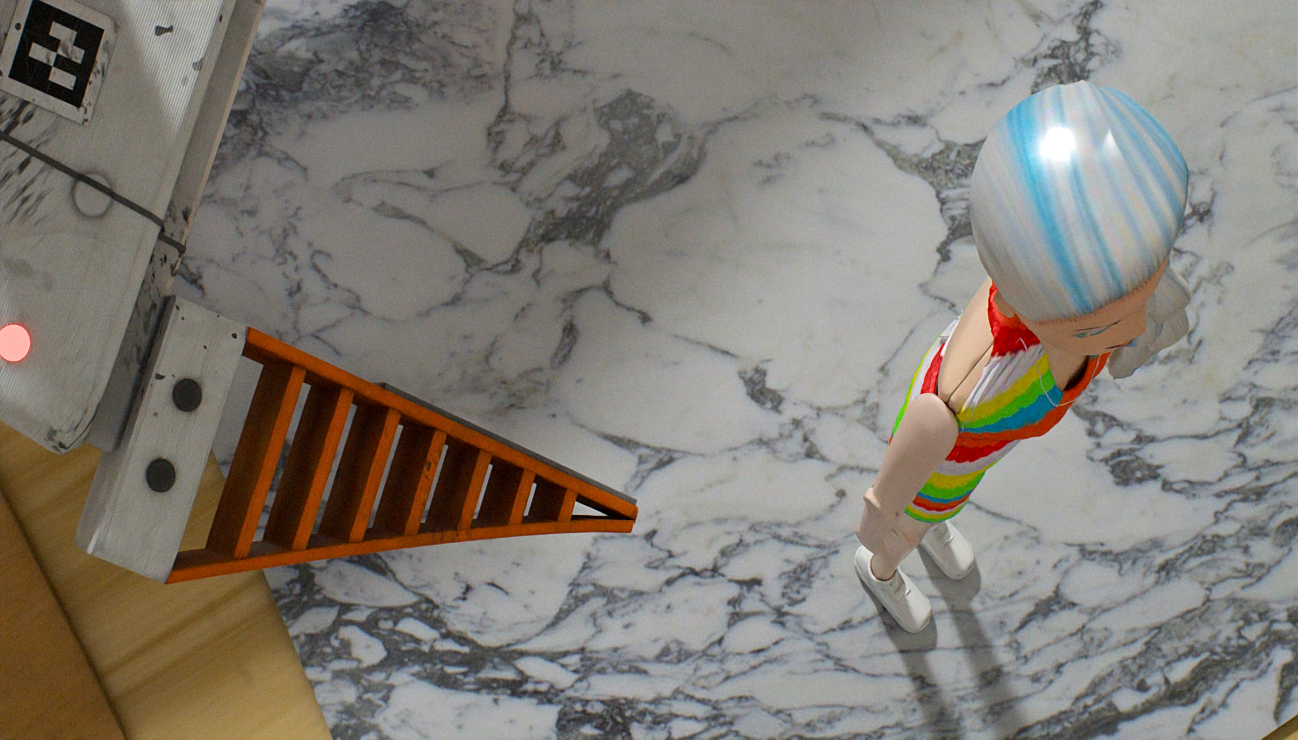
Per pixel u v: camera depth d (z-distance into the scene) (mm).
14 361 279
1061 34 582
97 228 282
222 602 556
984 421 319
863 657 543
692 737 540
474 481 314
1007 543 549
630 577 550
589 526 324
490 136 581
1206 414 555
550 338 567
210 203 579
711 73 583
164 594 557
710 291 568
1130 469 552
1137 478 551
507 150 580
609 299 569
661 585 549
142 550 288
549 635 547
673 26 587
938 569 548
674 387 562
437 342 567
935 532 540
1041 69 580
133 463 288
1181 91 577
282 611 551
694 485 555
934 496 373
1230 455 552
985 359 312
